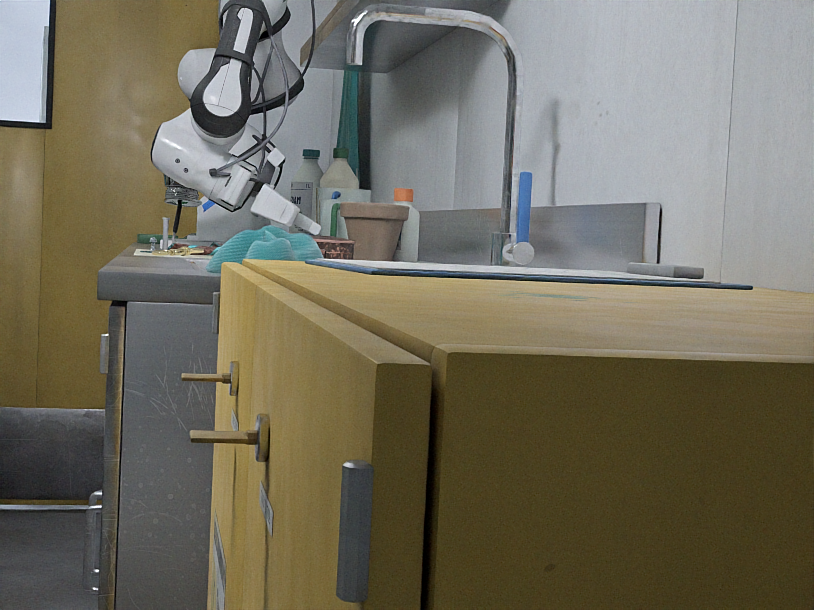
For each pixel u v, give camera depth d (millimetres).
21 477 4106
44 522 3941
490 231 2020
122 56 4082
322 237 1953
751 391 379
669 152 1376
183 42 4116
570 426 369
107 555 1300
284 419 594
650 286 1012
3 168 4035
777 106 1138
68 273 4094
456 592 366
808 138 1081
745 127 1199
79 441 4133
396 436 362
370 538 363
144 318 1288
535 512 369
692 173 1314
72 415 4124
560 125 1756
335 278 849
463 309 561
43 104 14519
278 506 606
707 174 1278
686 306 697
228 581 947
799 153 1095
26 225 4060
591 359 370
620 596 376
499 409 365
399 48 2692
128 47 4084
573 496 371
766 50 1163
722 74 1252
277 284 806
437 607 366
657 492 376
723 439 379
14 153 4039
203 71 2492
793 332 515
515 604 370
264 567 665
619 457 373
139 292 1285
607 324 507
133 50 4088
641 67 1466
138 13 4083
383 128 3164
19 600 3132
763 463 382
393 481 362
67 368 4113
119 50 4079
